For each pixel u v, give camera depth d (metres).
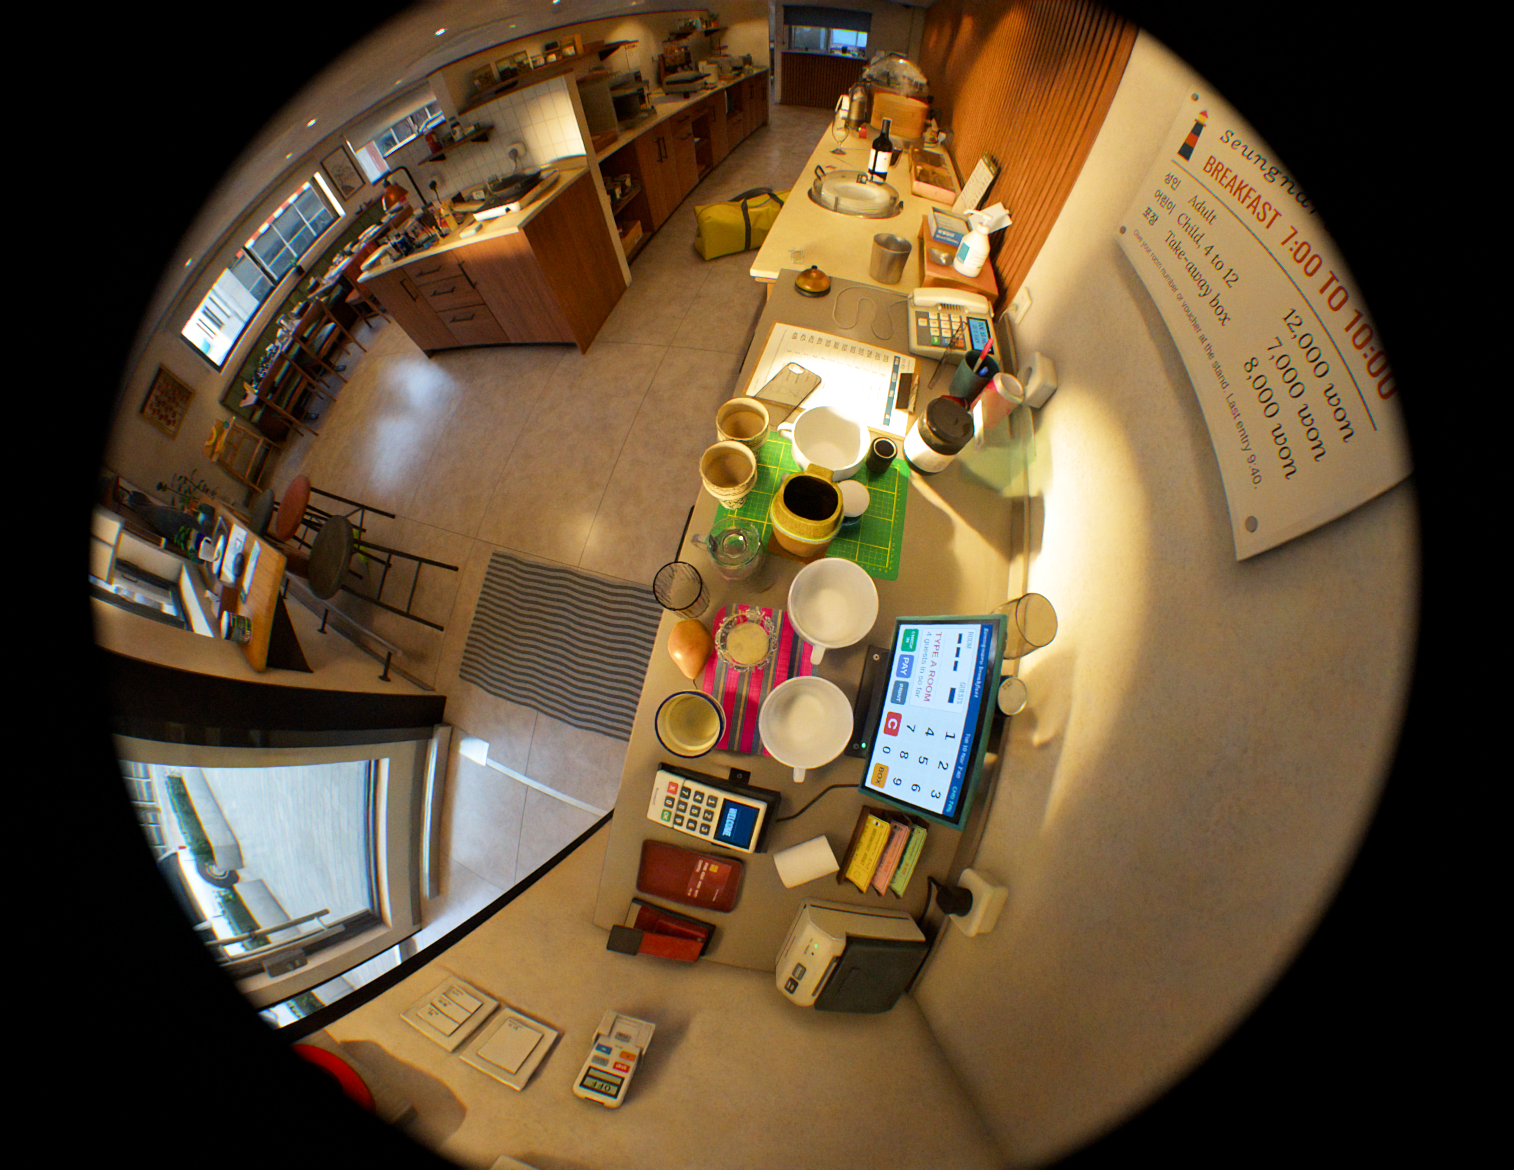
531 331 1.731
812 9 1.549
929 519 0.657
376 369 2.052
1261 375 0.128
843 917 0.452
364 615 1.564
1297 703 0.093
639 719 0.585
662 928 0.461
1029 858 0.360
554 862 0.647
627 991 0.353
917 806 0.423
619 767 1.408
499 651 1.515
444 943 0.285
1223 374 0.178
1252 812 0.102
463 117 0.726
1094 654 0.383
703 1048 0.268
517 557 1.611
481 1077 0.104
